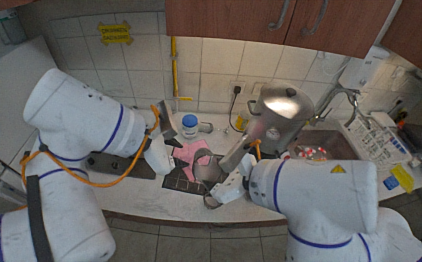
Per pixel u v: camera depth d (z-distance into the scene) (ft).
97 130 0.751
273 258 3.235
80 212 0.557
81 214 0.552
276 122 1.678
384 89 2.599
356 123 3.145
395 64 2.173
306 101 1.720
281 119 1.617
